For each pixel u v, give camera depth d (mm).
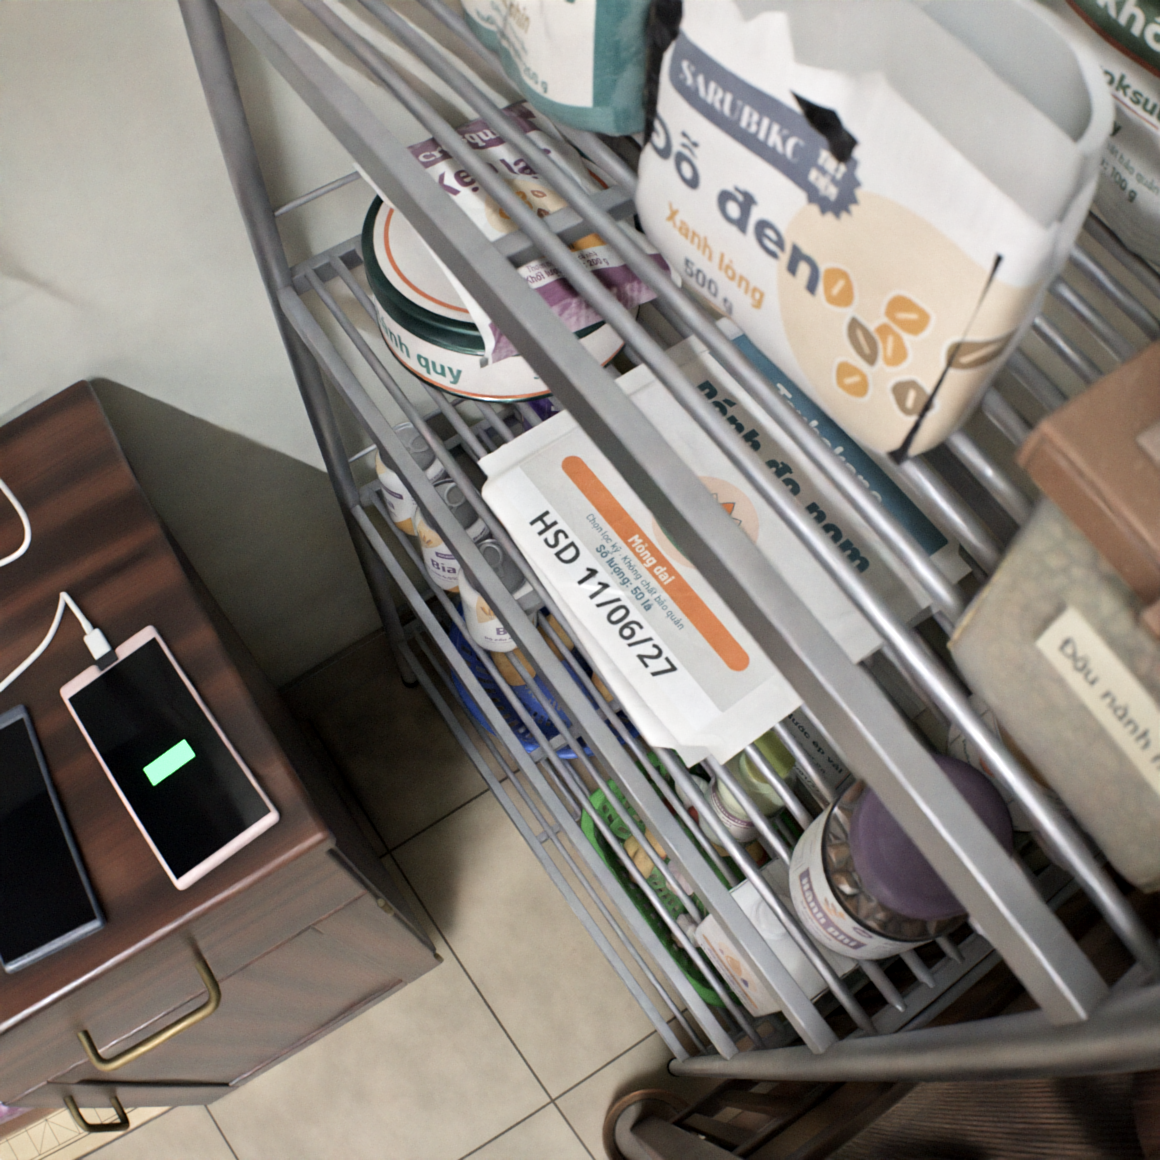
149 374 802
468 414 1135
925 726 1028
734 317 340
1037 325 355
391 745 1468
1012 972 603
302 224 778
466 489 676
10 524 683
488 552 896
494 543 898
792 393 674
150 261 714
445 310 648
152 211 679
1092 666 226
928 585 308
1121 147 341
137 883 579
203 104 634
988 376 284
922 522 635
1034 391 344
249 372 875
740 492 639
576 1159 1227
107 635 648
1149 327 358
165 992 670
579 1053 1288
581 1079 1273
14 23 494
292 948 771
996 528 688
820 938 539
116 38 551
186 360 817
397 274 661
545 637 1303
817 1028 533
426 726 1482
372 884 835
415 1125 1242
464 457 1200
